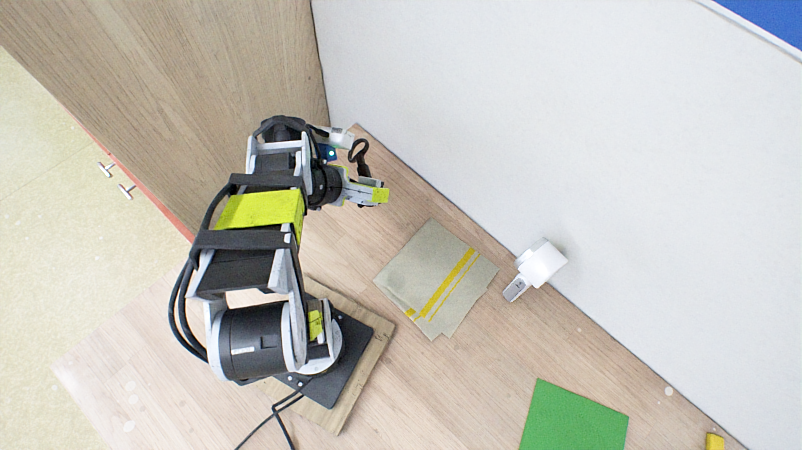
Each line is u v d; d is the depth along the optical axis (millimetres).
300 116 941
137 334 740
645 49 396
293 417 701
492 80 562
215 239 334
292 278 340
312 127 604
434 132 747
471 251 830
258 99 807
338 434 678
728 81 366
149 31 568
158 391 706
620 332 759
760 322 519
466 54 563
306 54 824
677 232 515
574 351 767
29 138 1904
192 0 584
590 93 469
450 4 525
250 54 721
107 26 525
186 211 866
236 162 881
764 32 319
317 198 631
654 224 532
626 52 411
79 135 1924
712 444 705
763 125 370
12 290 1640
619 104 453
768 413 623
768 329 518
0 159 1856
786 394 571
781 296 473
